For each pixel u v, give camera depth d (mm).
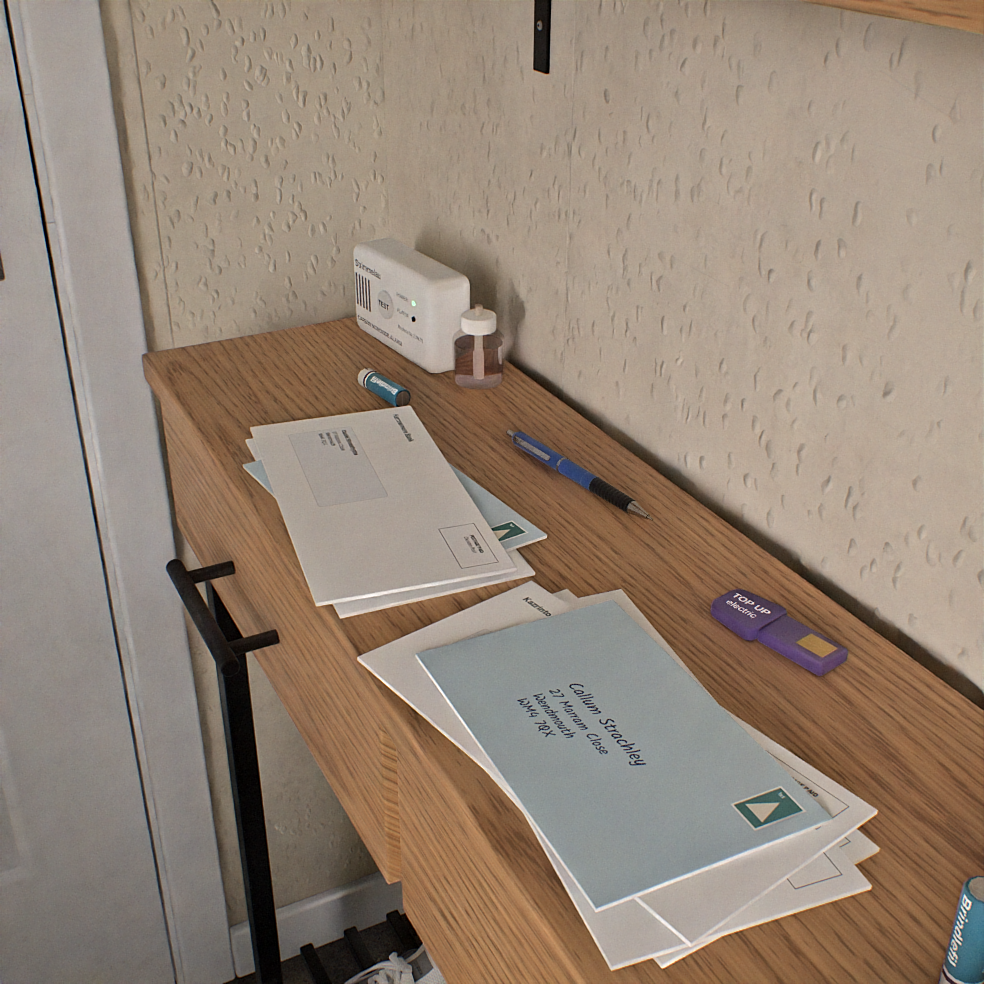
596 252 827
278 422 839
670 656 593
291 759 1365
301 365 926
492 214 951
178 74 997
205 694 1273
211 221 1062
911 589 628
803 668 599
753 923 456
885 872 483
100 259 1017
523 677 578
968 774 533
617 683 574
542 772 520
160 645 1204
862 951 450
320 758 728
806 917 464
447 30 950
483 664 587
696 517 728
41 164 977
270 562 721
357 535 695
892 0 350
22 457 1076
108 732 1240
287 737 1348
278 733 1340
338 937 1500
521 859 489
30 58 930
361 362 932
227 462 787
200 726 1288
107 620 1185
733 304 707
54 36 929
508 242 938
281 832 1405
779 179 649
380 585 650
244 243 1084
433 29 971
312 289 1133
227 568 822
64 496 1110
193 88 1007
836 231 619
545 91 840
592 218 823
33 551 1119
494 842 497
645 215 766
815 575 695
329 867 1464
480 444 811
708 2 668
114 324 1046
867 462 636
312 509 721
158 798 1284
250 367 923
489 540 691
